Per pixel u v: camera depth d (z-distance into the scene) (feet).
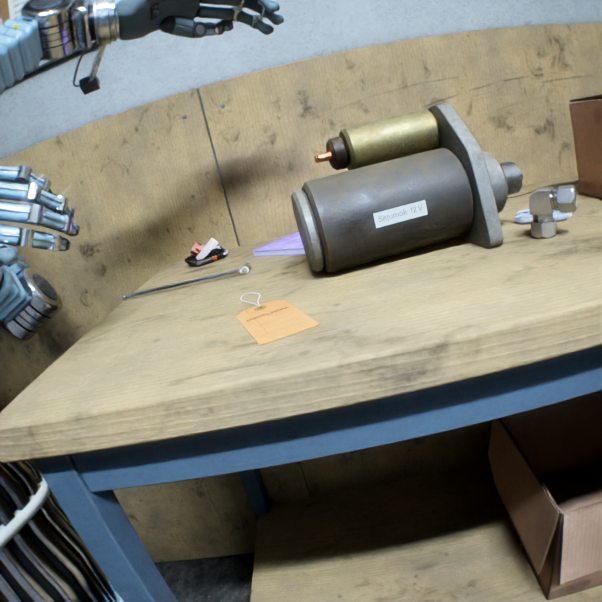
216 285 1.998
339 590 2.638
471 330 0.976
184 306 1.781
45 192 1.309
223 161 2.766
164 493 3.691
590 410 2.768
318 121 2.679
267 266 2.119
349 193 1.513
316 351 1.072
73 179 2.793
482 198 1.484
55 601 2.215
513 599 2.228
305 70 2.571
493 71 2.543
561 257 1.282
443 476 3.396
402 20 2.478
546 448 2.877
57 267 3.003
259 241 2.922
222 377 1.056
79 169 2.770
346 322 1.203
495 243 1.519
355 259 1.608
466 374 1.001
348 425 1.143
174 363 1.215
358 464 3.561
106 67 2.573
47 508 2.393
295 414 1.038
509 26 2.460
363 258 1.616
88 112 2.672
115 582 1.364
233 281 1.991
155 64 2.576
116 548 1.300
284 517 3.398
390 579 2.625
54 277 3.029
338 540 3.050
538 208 1.474
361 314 1.233
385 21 2.484
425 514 3.076
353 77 2.583
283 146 2.734
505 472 2.587
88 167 2.767
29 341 3.205
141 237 2.934
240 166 2.777
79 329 3.167
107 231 2.918
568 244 1.385
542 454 2.895
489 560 2.545
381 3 2.443
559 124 2.642
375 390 1.015
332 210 1.503
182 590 3.676
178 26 1.674
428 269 1.479
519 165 2.748
